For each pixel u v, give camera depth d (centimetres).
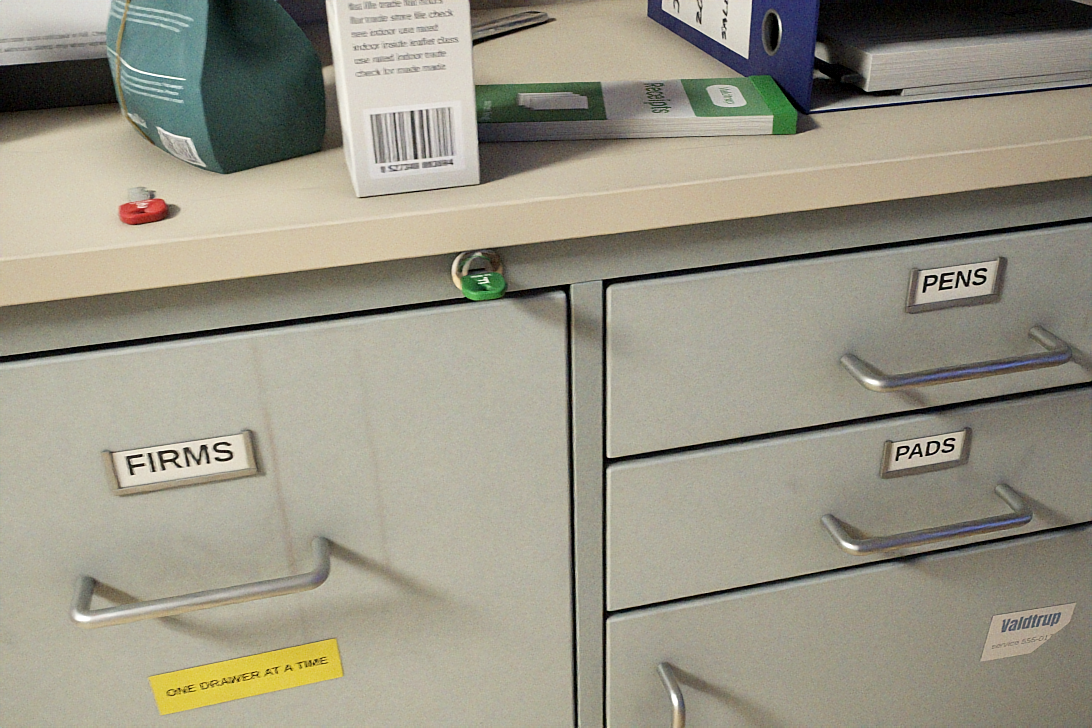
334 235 51.5
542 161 58.1
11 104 70.1
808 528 69.6
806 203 56.8
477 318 56.8
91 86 70.7
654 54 79.3
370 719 68.4
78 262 49.2
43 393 53.1
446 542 63.2
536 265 56.2
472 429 60.0
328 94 71.9
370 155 52.9
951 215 60.8
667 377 61.4
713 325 60.5
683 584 69.3
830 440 66.5
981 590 76.4
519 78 74.2
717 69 74.7
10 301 49.3
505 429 60.5
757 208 56.2
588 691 71.9
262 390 55.8
